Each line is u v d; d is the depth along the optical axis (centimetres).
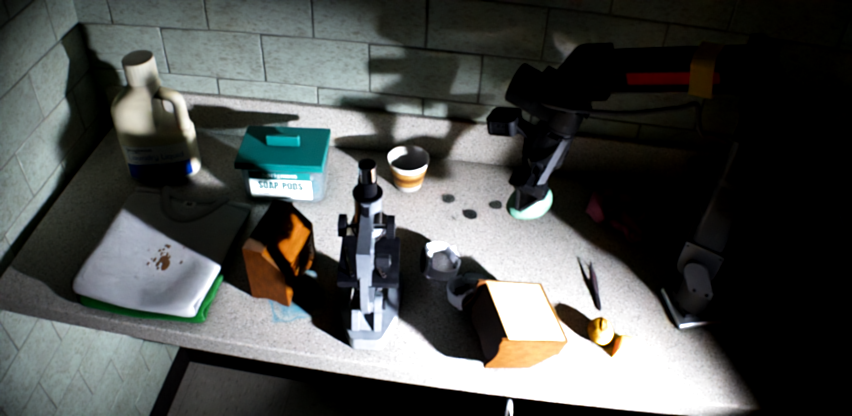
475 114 124.3
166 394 182.5
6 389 111.1
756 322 102.7
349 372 98.0
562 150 97.7
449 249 110.4
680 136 120.6
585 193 124.6
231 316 101.0
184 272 102.4
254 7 115.6
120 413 156.3
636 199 123.9
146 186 122.2
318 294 104.8
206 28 119.7
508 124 99.6
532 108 95.7
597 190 125.4
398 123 126.5
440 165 129.3
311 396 191.5
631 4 105.2
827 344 99.3
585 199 123.4
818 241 108.5
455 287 106.0
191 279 100.9
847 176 120.1
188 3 116.7
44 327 122.3
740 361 97.0
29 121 111.5
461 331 100.5
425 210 119.9
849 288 139.7
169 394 184.6
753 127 77.6
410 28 114.3
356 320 96.8
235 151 130.6
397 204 120.8
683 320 101.5
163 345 178.8
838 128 113.6
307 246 104.3
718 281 99.4
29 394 118.3
